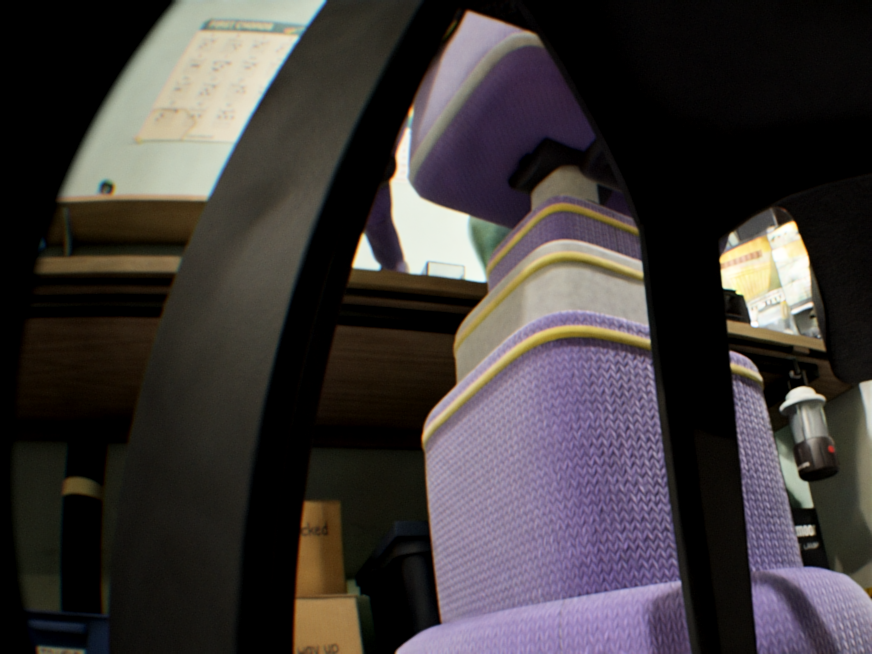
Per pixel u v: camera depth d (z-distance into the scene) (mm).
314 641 767
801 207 555
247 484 63
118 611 60
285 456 69
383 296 961
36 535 761
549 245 687
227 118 1326
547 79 743
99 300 623
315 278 76
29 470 775
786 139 447
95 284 603
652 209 436
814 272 676
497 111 766
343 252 118
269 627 62
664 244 445
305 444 105
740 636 408
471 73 735
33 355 629
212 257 80
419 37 97
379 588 1030
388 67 89
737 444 432
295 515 100
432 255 1695
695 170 465
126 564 63
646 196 431
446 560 686
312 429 109
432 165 828
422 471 1497
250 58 1404
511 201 939
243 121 1364
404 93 141
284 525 94
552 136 839
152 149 1134
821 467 1436
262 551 63
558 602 510
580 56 333
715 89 386
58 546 804
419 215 1703
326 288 111
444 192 874
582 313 618
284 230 77
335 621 797
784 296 1977
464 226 1792
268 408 67
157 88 1146
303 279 73
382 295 960
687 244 454
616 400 607
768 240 2035
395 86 92
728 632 408
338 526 927
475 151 819
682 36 335
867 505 1830
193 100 1243
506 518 601
